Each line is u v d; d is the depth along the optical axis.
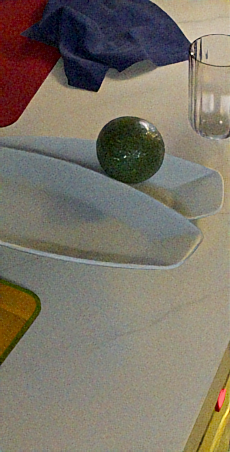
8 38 1.081
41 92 0.993
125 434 0.653
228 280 0.767
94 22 1.060
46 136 0.888
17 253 0.801
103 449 0.644
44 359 0.709
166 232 0.754
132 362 0.704
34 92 0.989
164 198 0.843
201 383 0.686
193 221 0.825
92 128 0.939
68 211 0.799
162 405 0.672
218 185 0.825
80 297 0.758
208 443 1.035
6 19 1.118
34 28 1.095
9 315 0.742
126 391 0.683
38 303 0.751
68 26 1.044
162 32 1.082
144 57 1.009
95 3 1.128
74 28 1.049
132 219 0.780
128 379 0.691
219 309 0.743
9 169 0.855
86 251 0.745
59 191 0.828
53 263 0.790
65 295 0.761
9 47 1.065
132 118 0.807
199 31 1.084
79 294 0.761
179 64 1.028
